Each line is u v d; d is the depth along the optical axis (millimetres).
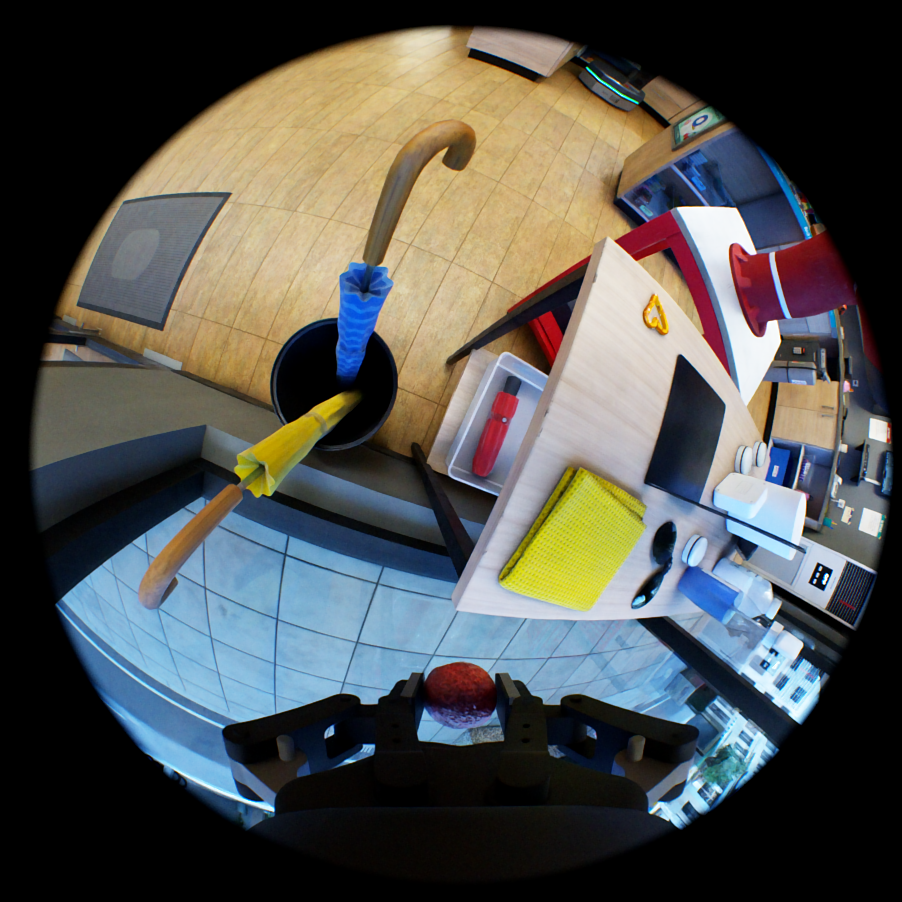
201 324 662
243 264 655
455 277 860
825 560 807
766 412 1665
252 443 434
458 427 655
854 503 693
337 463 563
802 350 1222
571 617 250
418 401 928
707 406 238
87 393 178
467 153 142
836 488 872
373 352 606
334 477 482
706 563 322
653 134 809
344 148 605
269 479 291
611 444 212
